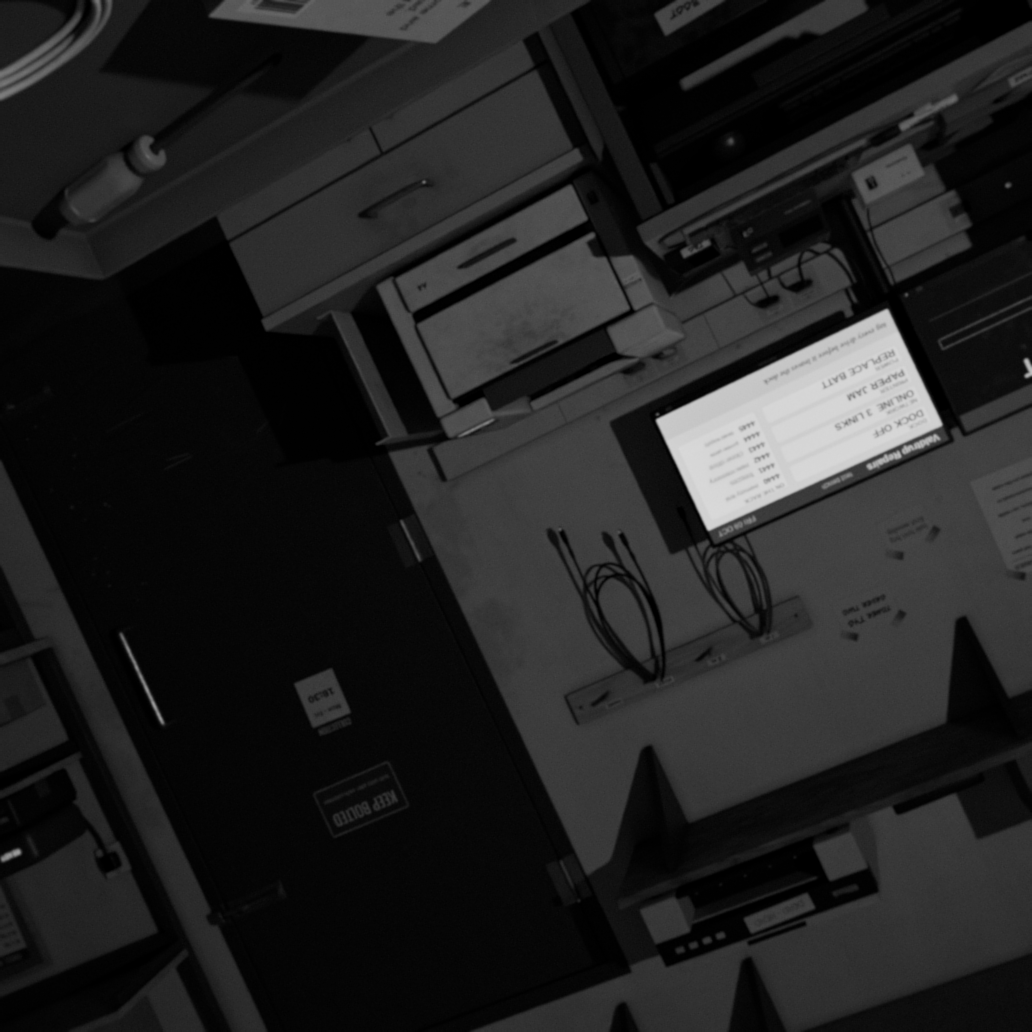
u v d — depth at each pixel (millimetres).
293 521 2786
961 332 2271
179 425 2823
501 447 2635
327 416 2745
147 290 2809
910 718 2537
